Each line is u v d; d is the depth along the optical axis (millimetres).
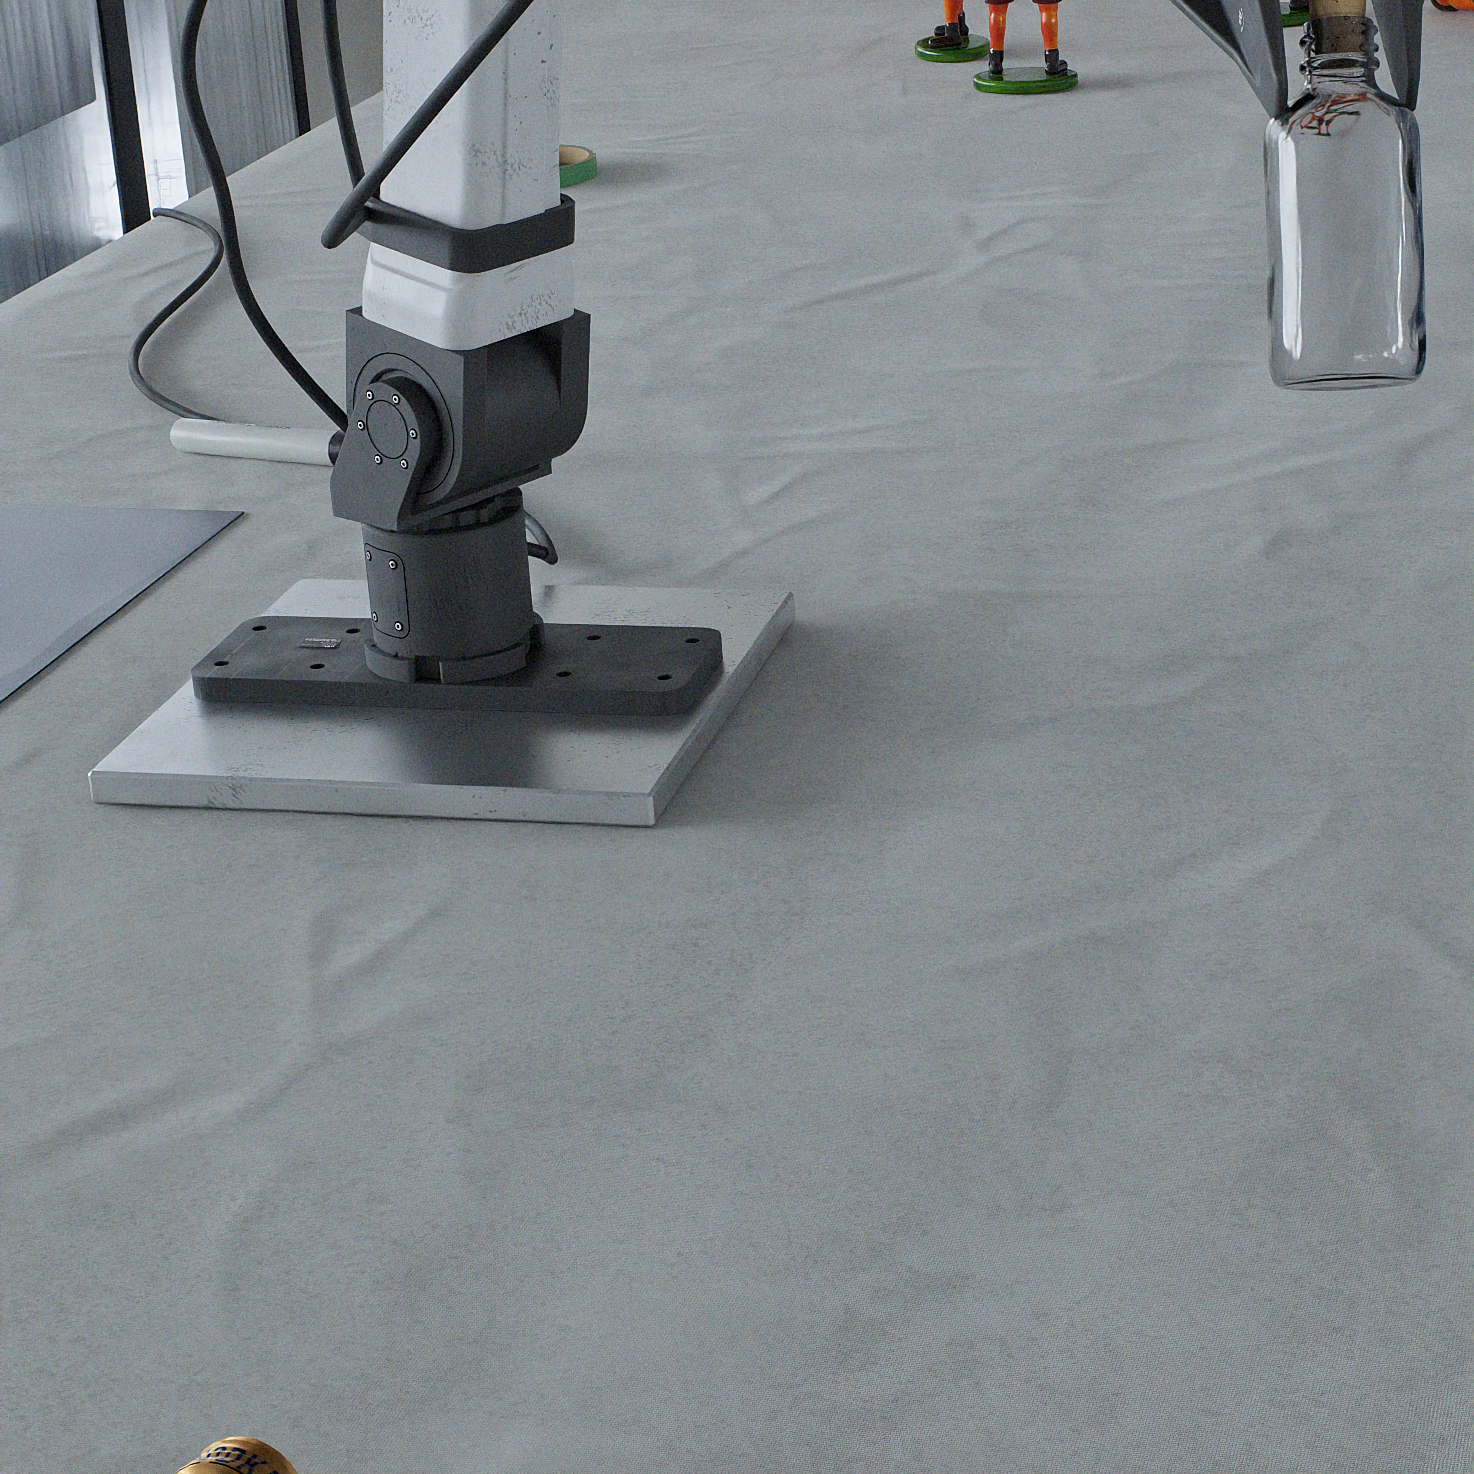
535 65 1218
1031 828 1208
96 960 1156
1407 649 1351
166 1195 1001
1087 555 1483
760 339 1839
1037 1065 1043
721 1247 953
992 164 2202
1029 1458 848
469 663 1311
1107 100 2360
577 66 2602
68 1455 877
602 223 2114
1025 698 1328
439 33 1207
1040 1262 937
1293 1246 934
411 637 1313
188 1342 924
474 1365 907
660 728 1283
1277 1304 907
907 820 1226
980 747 1285
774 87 2477
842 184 2172
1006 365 1761
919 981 1101
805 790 1255
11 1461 876
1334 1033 1049
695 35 2693
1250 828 1199
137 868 1227
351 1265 957
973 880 1171
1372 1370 876
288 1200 993
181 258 2100
